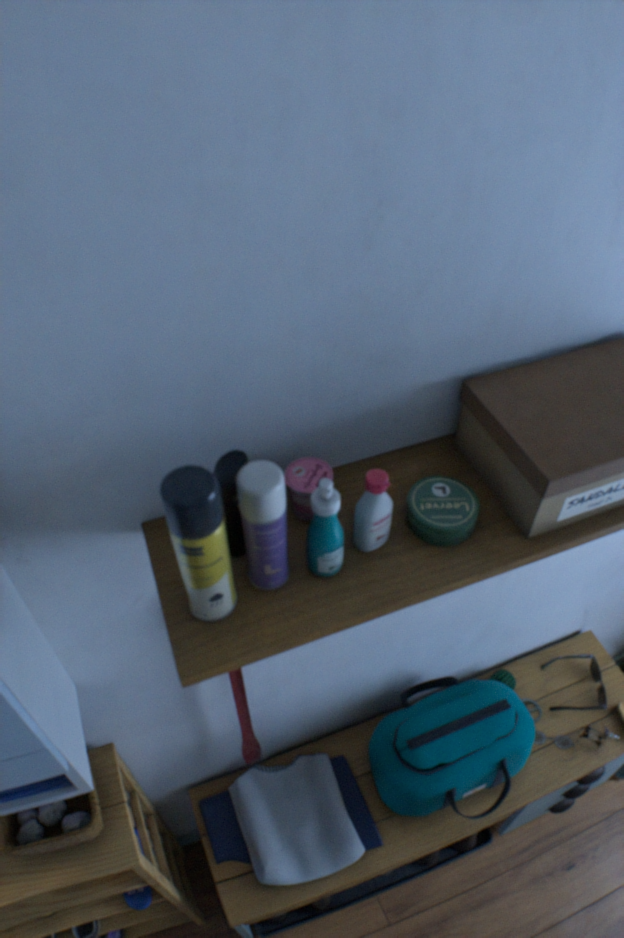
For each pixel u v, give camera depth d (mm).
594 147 710
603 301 895
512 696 1469
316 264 683
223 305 675
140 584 936
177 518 614
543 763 1529
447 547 820
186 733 1320
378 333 781
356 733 1586
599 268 847
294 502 831
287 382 779
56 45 457
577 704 1632
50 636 940
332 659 1338
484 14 560
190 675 700
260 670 1253
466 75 599
